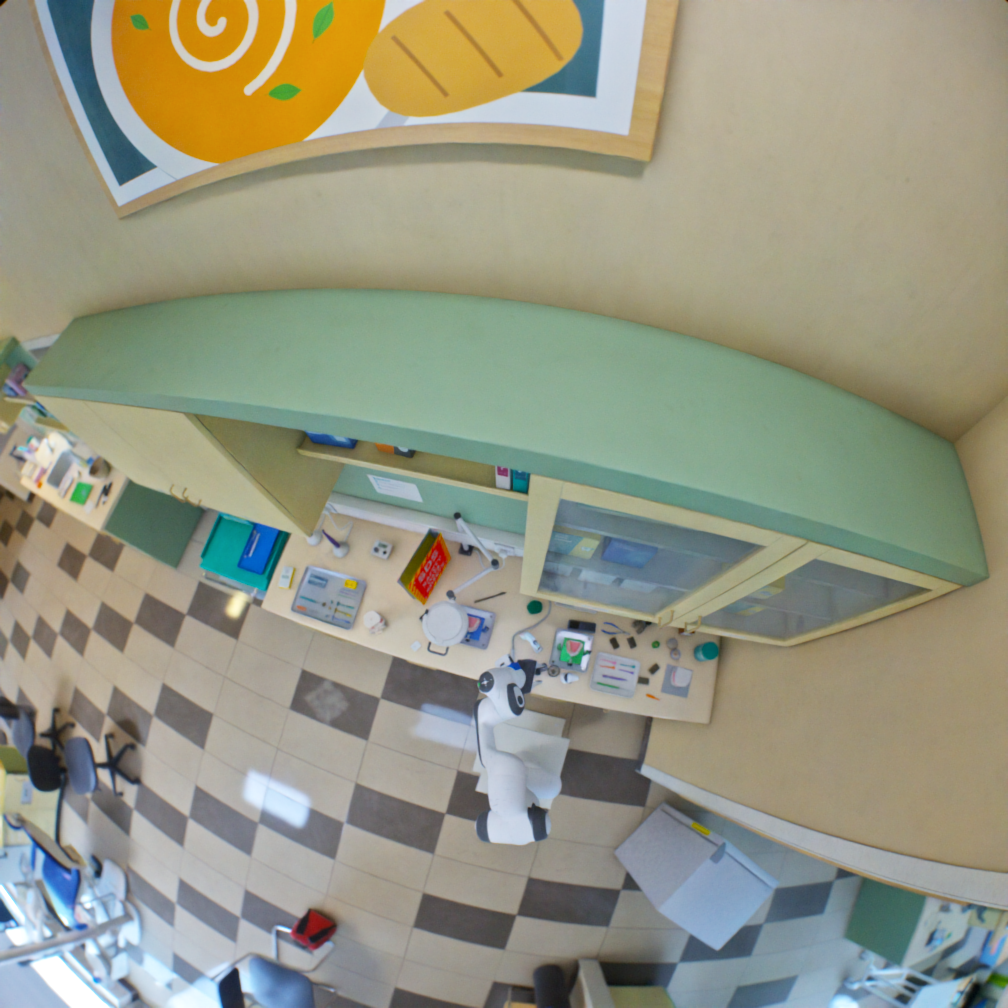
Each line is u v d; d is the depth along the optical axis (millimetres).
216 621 2595
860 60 139
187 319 732
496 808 930
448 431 552
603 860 1940
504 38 257
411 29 248
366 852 1956
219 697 2351
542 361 611
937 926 753
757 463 530
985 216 198
